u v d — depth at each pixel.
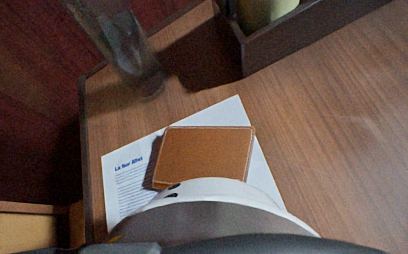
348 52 0.177
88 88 0.336
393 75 0.159
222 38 0.230
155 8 0.336
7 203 0.535
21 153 0.643
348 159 0.158
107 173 0.268
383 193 0.144
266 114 0.195
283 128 0.185
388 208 0.141
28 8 0.303
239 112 0.207
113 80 0.312
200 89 0.236
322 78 0.181
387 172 0.146
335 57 0.181
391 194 0.142
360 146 0.157
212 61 0.239
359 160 0.155
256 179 0.184
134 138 0.263
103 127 0.295
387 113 0.155
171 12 0.347
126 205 0.241
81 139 0.310
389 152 0.148
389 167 0.146
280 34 0.175
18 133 0.554
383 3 0.171
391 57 0.162
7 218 0.523
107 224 0.247
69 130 0.584
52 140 0.612
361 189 0.150
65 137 0.611
